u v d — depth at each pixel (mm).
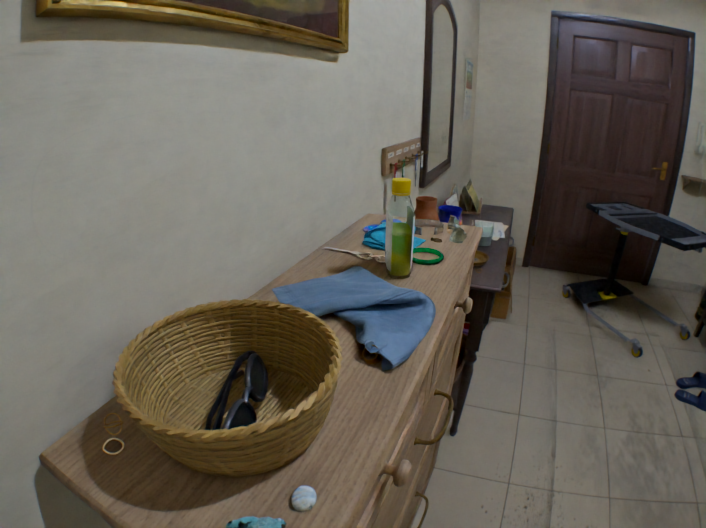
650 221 2098
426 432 786
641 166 2485
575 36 2299
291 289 597
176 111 403
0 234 243
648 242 2667
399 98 1121
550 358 1983
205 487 270
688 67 2045
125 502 241
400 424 358
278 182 630
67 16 242
